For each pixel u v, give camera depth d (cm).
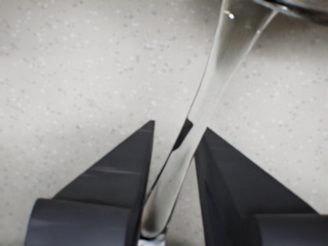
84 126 27.1
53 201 16.3
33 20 25.0
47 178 28.6
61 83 26.2
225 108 26.2
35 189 28.9
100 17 24.7
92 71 25.8
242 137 26.8
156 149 27.4
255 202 18.3
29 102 26.8
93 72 25.9
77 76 26.0
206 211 21.3
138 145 20.9
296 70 25.1
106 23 24.8
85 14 24.7
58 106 26.7
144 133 21.7
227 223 18.8
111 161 19.8
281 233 16.0
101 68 25.8
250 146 26.9
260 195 18.7
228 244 20.4
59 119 27.0
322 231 16.1
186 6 24.2
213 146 21.2
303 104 25.8
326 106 25.8
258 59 25.0
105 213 16.0
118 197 18.0
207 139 21.6
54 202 16.2
